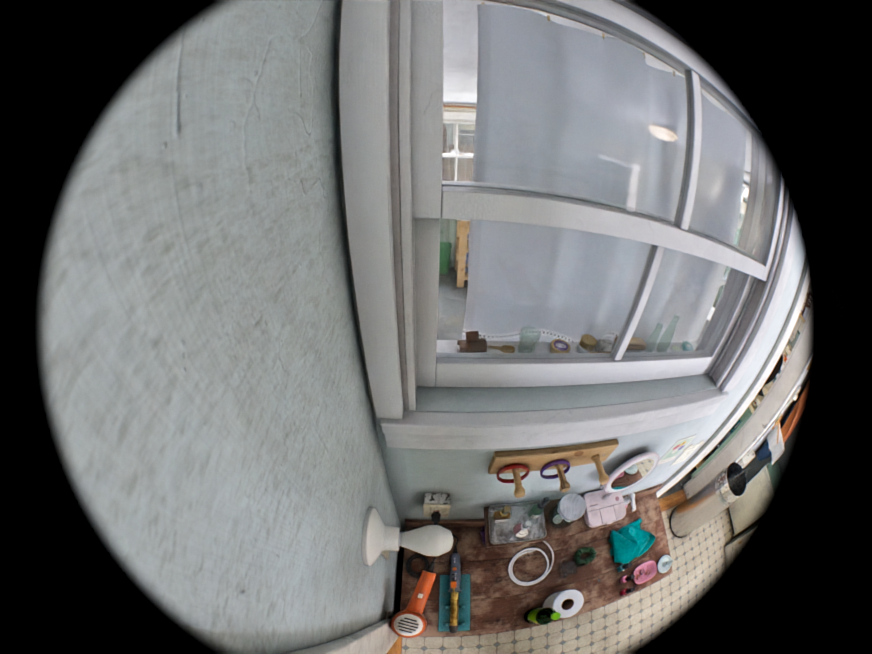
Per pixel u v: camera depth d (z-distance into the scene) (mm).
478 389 516
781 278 242
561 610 506
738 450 966
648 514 783
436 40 184
